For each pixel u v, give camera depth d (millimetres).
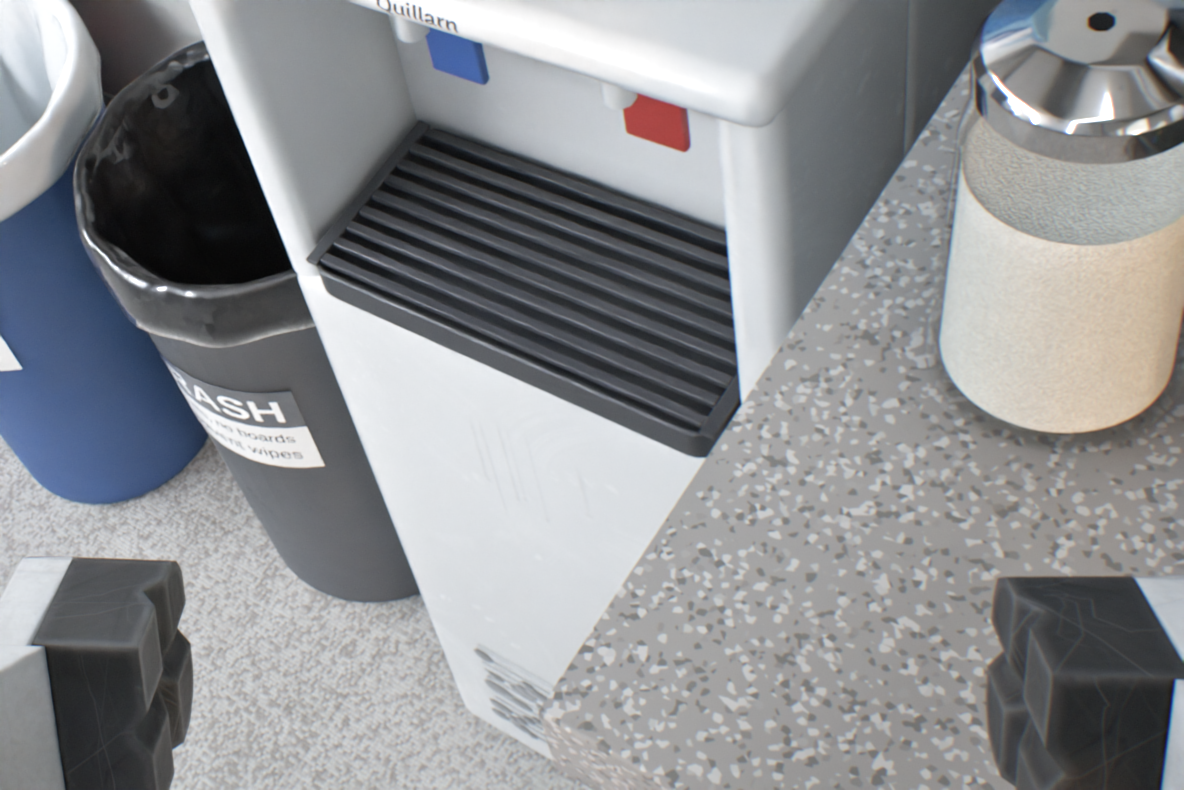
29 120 1568
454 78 931
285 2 852
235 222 1417
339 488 1364
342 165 945
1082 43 399
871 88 687
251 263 1457
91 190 1261
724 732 460
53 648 145
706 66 628
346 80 918
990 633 455
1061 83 397
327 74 903
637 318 850
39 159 1319
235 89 867
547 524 1015
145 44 1758
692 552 495
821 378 517
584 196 911
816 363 521
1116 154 396
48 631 147
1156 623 132
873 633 465
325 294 976
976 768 436
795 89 623
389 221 938
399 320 917
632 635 485
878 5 659
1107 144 394
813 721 455
